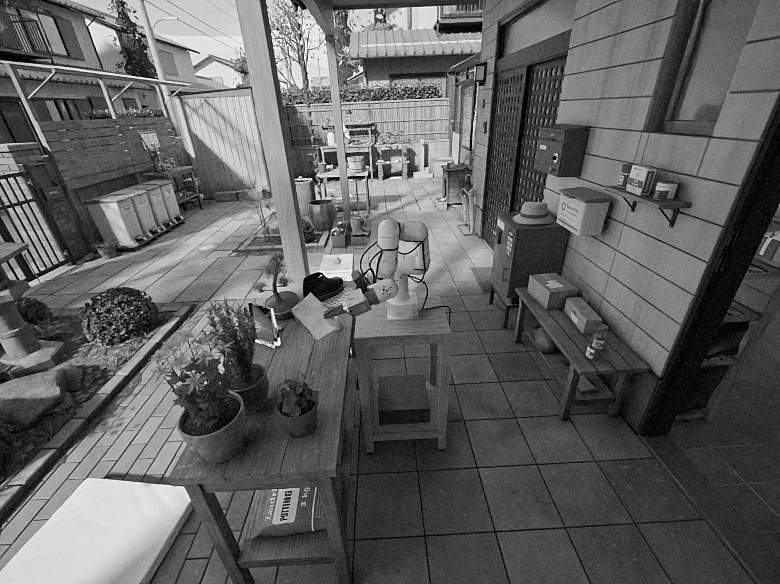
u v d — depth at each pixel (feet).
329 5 12.710
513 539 4.772
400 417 5.904
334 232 15.212
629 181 5.558
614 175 6.414
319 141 29.341
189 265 14.088
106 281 13.009
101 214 15.047
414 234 4.360
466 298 10.772
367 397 5.393
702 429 6.216
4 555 4.851
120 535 4.836
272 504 4.334
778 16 3.703
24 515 5.338
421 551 4.688
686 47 5.085
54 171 14.567
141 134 18.949
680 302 5.117
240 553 4.041
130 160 18.057
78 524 5.000
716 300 4.845
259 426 3.594
